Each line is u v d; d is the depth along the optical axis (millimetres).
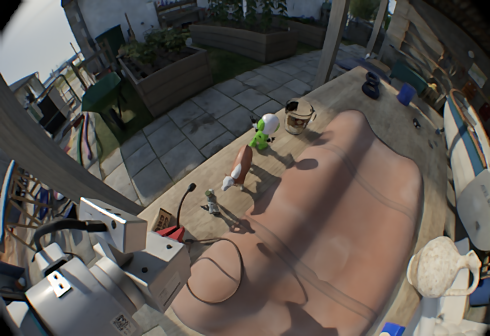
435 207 348
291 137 494
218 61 2362
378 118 561
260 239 306
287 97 1785
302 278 294
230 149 474
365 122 477
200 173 437
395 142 495
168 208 389
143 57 1189
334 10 773
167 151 1434
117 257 102
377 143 474
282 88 1883
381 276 241
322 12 4383
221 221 375
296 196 350
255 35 1936
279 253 298
